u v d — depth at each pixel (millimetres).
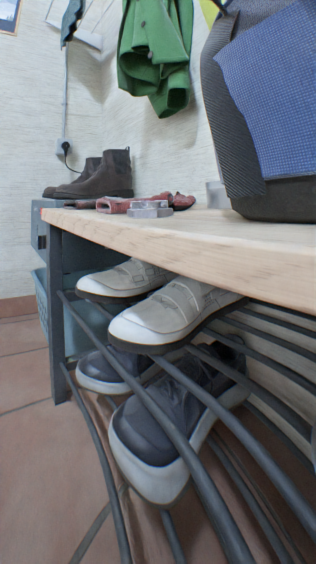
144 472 197
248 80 129
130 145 875
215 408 154
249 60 127
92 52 1193
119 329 247
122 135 937
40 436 322
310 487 277
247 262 91
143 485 194
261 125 124
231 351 355
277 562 238
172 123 671
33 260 859
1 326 695
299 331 243
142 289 375
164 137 700
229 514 106
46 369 497
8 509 258
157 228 152
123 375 203
